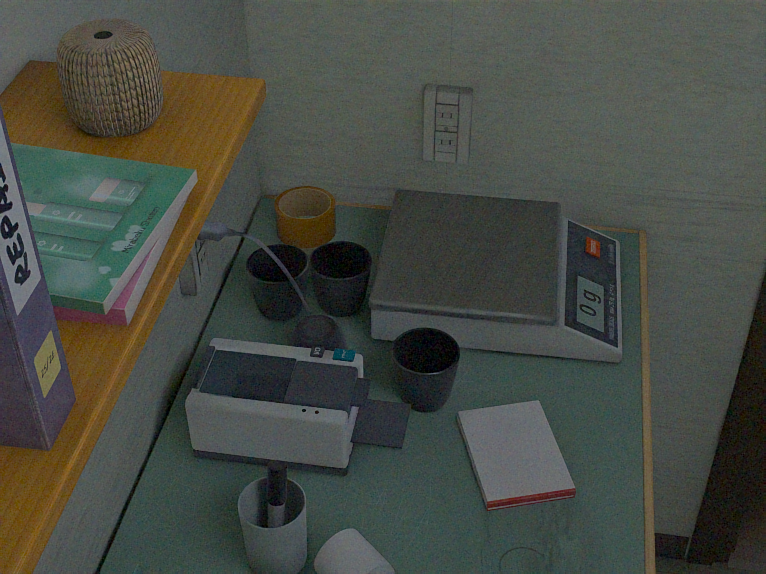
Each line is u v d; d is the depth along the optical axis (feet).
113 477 4.129
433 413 4.571
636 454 4.393
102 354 2.175
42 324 1.896
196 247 4.604
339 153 5.640
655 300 5.896
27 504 1.888
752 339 5.898
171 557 4.022
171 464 4.364
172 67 4.310
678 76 5.061
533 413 4.511
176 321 4.685
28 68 3.069
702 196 5.442
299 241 5.407
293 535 3.801
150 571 3.976
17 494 1.905
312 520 4.149
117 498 4.195
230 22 5.017
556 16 4.976
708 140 5.242
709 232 5.567
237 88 2.978
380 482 4.289
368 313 5.057
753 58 4.946
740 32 4.880
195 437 4.289
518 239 5.016
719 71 5.012
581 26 4.987
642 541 4.067
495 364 4.794
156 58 2.756
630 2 4.877
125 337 2.213
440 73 5.255
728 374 6.136
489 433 4.427
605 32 4.986
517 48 5.107
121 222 2.379
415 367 4.659
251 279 4.864
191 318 4.891
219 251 5.221
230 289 5.193
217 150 2.742
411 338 4.577
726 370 6.120
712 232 5.564
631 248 5.421
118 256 2.288
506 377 4.732
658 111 5.190
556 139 5.376
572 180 5.509
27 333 1.840
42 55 3.201
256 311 5.071
